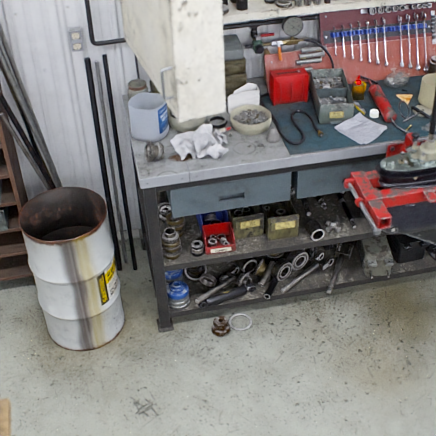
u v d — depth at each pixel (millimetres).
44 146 3441
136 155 3069
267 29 3438
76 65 3359
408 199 2762
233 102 3270
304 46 3536
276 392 3205
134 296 3698
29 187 3713
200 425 3084
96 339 3401
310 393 3193
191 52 2374
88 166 3704
